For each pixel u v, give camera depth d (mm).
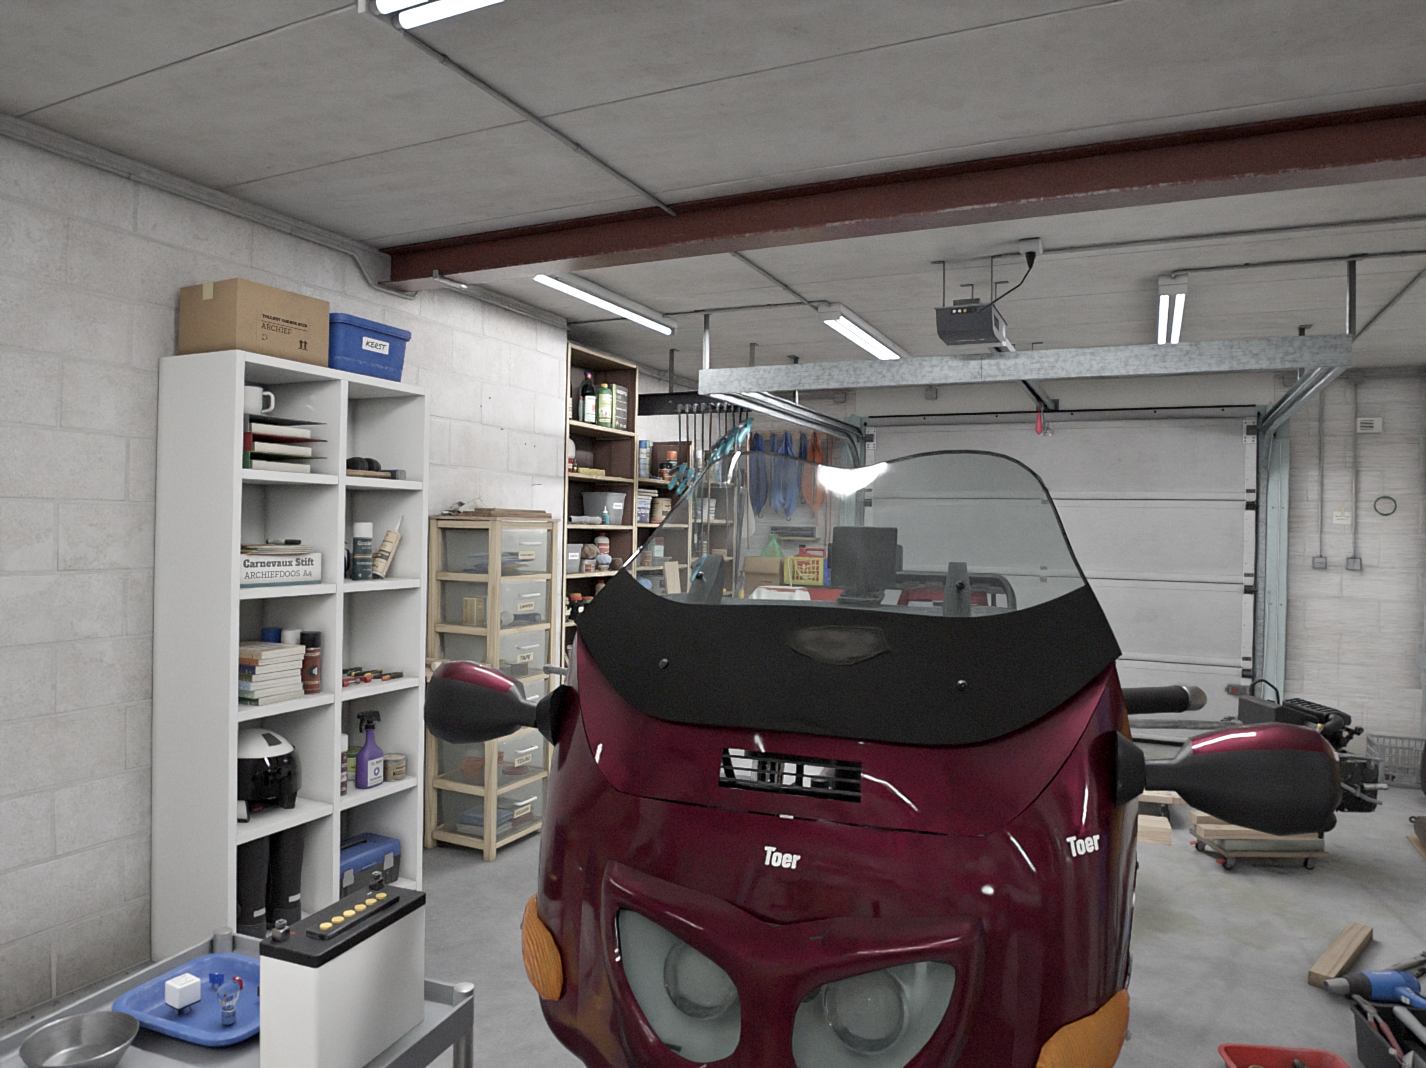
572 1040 916
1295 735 806
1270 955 2965
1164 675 5986
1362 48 1930
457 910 3225
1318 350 3355
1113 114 2292
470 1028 1107
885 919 815
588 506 5296
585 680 1038
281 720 3082
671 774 914
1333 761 799
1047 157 2548
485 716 1059
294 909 2873
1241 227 3101
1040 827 816
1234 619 5814
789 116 2358
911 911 812
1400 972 2677
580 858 942
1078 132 2403
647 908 870
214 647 2656
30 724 2471
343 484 2992
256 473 2698
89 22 1932
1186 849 3985
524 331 4428
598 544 5355
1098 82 2130
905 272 3772
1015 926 799
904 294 4126
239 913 2741
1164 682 5986
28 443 2455
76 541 2575
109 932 2669
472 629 3755
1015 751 854
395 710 3371
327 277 3359
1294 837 3725
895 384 4039
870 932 807
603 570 5185
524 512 3922
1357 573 5570
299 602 3049
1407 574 5459
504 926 3107
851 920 822
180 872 2718
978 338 3596
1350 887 3552
